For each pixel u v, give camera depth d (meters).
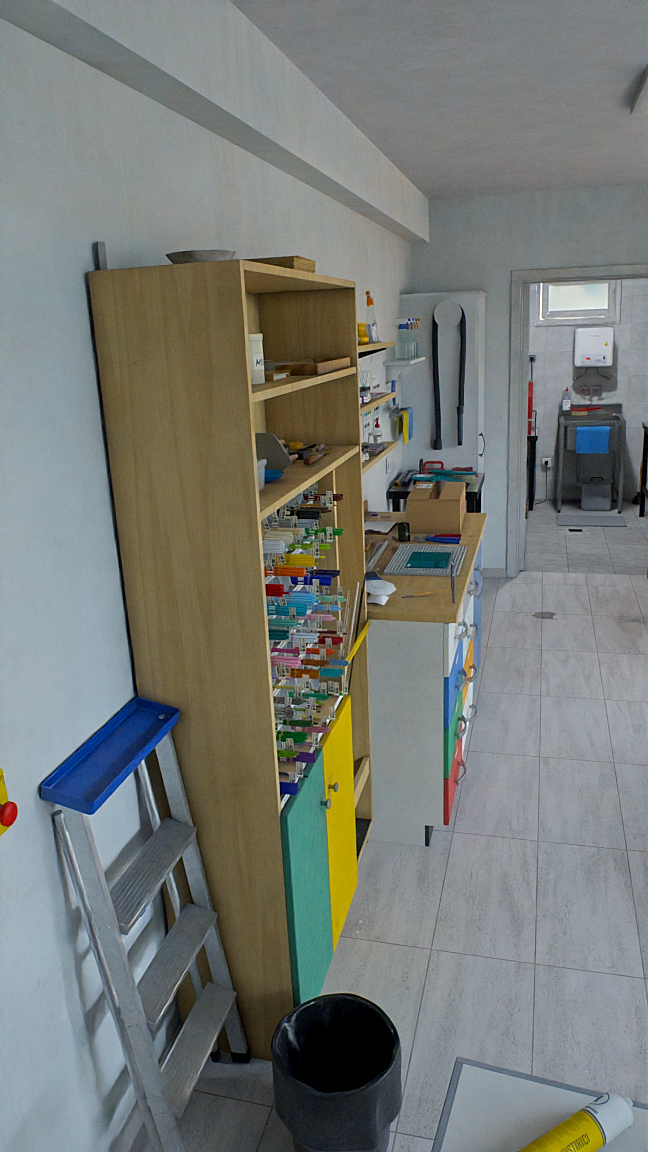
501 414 5.640
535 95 2.931
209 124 2.088
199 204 2.109
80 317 1.586
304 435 2.583
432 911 2.601
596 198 5.095
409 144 3.671
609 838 2.918
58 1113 1.580
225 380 1.575
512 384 5.550
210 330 1.554
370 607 2.758
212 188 2.187
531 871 2.766
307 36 2.236
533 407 8.187
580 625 4.962
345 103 2.942
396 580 3.035
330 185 3.087
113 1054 1.795
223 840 1.904
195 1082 1.762
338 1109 1.665
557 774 3.353
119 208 1.714
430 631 2.686
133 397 1.635
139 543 1.729
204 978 2.052
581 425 7.556
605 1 2.054
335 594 2.330
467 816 3.099
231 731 1.808
